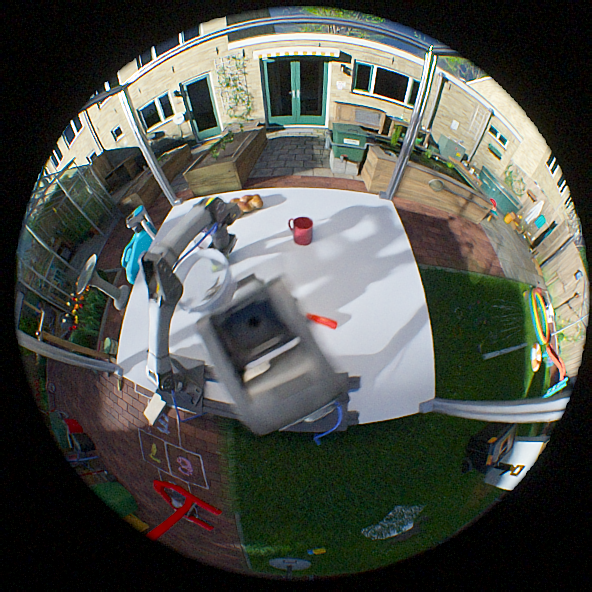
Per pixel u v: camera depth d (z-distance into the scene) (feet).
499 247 5.833
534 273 5.295
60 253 5.029
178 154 7.658
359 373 1.690
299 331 0.427
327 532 1.559
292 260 2.250
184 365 1.561
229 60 3.747
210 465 2.675
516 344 3.348
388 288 2.085
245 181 6.894
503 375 2.973
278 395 0.379
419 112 1.126
